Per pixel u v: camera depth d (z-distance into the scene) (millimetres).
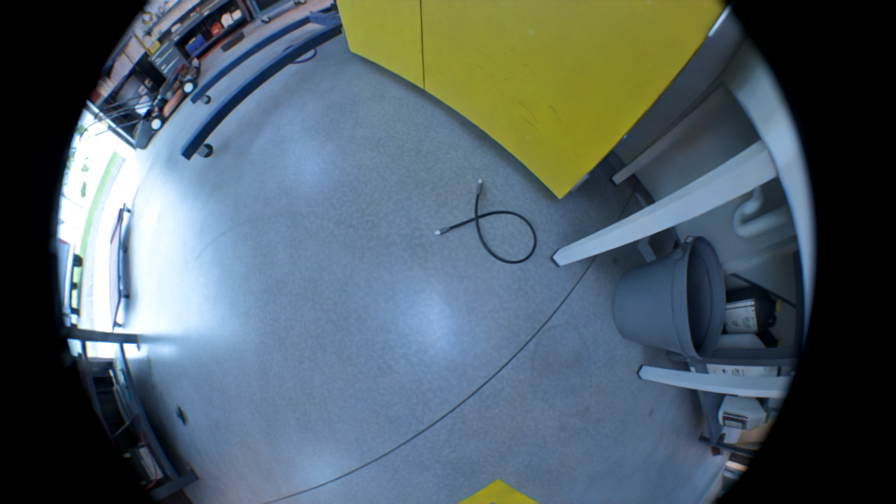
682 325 238
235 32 1506
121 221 485
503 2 217
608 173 607
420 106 660
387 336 483
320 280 514
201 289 494
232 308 485
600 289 508
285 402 424
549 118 363
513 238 543
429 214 558
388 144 616
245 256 527
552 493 342
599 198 580
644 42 117
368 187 578
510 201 569
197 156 659
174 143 730
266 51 928
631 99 199
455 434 419
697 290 325
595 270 522
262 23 1328
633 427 384
